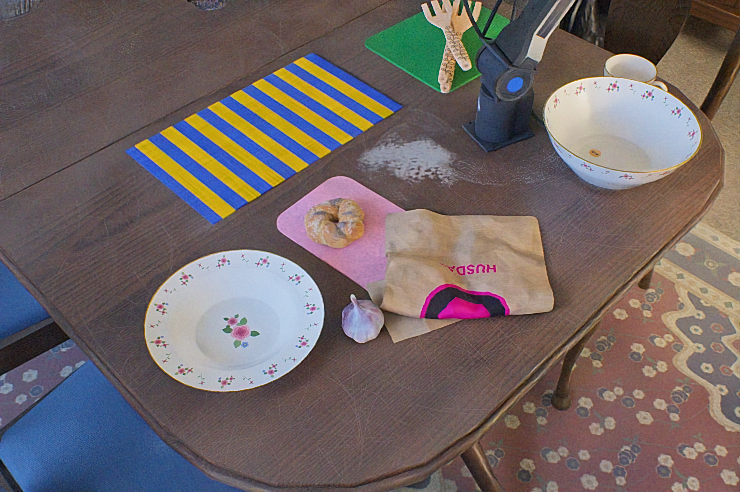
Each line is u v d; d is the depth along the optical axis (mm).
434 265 1044
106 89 1368
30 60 1429
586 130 1262
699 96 2636
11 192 1184
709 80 2700
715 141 1275
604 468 1689
